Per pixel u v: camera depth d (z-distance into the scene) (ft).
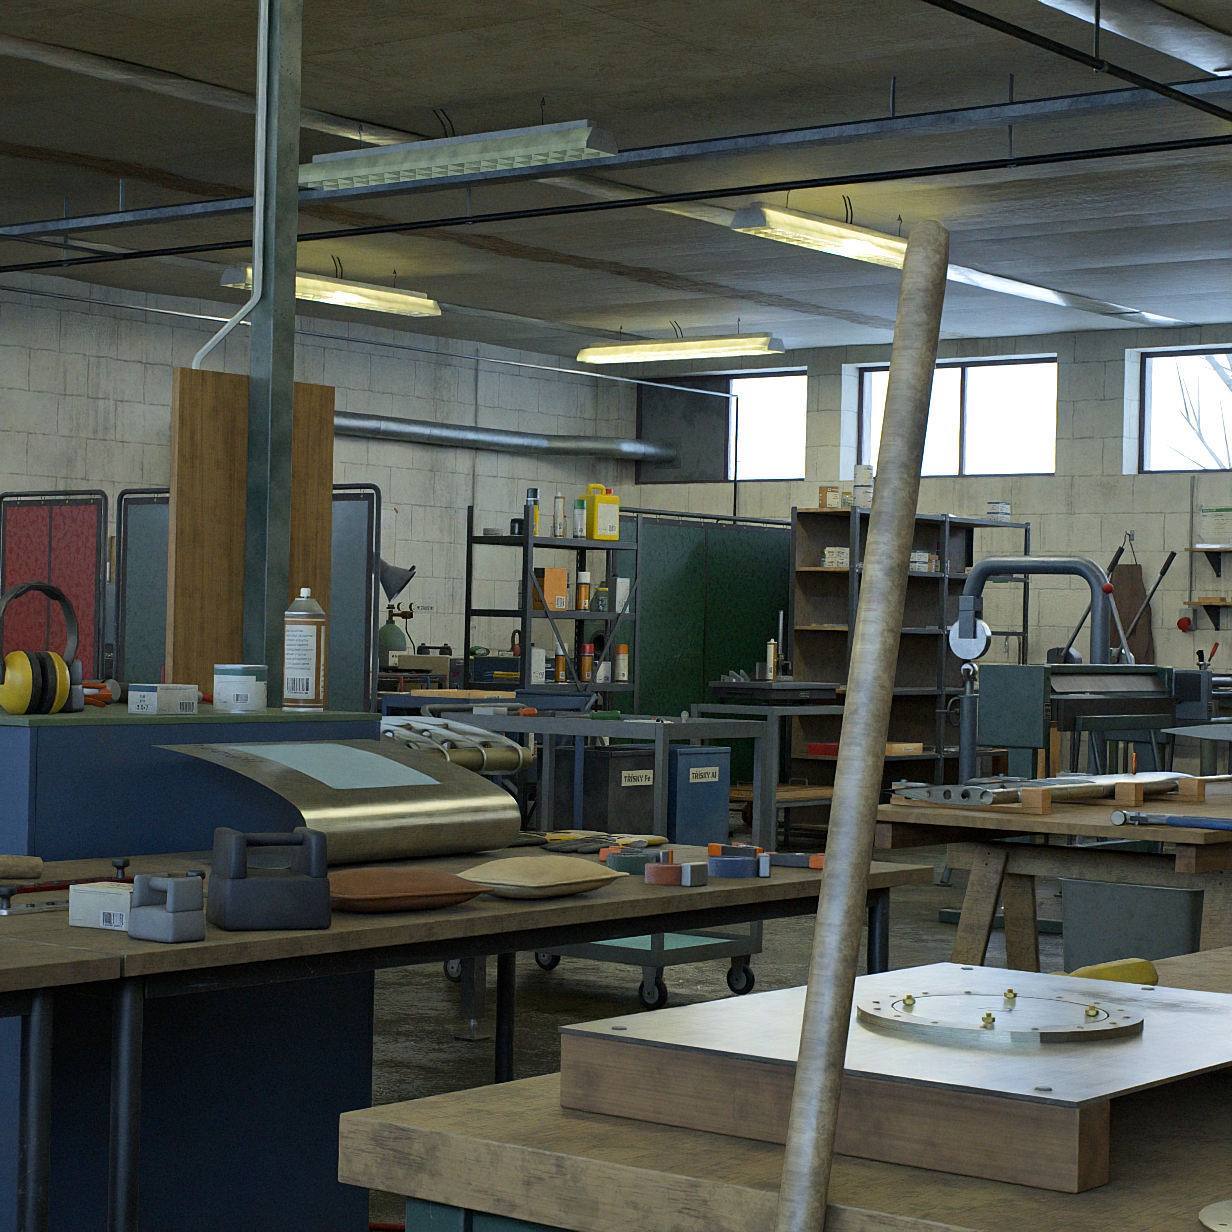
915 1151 4.516
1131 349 55.758
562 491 63.560
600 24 28.758
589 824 40.274
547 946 10.729
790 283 49.394
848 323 55.594
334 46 30.249
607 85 31.915
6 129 35.610
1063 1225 4.102
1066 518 56.493
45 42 30.279
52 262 41.430
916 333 4.406
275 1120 13.290
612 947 25.996
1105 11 27.545
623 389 64.341
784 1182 4.198
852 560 45.672
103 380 52.075
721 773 42.400
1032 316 53.637
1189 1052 4.871
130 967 8.738
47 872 11.471
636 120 34.068
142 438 52.906
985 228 42.502
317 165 34.809
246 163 37.824
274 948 9.267
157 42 30.175
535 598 41.790
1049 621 56.703
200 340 54.115
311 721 13.454
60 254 47.795
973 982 5.797
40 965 8.420
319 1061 13.536
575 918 10.613
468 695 37.214
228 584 15.660
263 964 9.450
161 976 9.063
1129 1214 4.192
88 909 9.441
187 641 15.406
